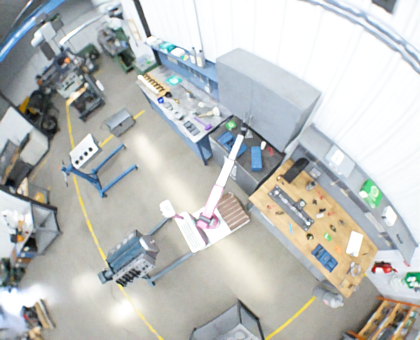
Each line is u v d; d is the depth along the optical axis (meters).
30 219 1.859
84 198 2.941
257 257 2.224
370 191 0.930
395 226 0.809
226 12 1.120
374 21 0.365
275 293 1.936
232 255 2.281
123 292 2.092
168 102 2.512
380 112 0.700
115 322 1.796
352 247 1.336
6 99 1.940
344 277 1.211
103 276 1.422
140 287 2.138
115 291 2.097
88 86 3.724
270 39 1.044
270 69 1.156
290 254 2.171
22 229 1.786
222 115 2.286
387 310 0.918
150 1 1.687
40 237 2.404
